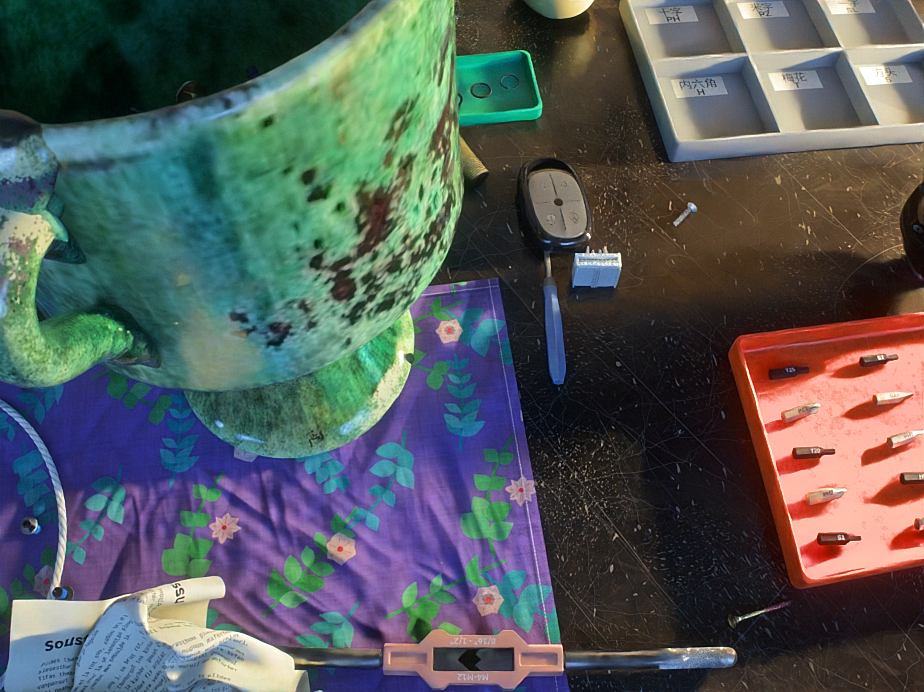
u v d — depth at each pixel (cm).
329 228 26.6
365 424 47.9
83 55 36.7
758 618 43.9
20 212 20.4
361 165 25.4
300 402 45.8
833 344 50.8
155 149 20.4
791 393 49.4
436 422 48.8
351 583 44.8
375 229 28.5
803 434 48.2
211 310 27.6
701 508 46.6
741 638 43.4
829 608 44.0
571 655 41.9
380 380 48.1
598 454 48.1
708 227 54.9
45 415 49.0
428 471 47.5
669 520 46.3
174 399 49.5
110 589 44.5
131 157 20.4
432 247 33.6
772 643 43.3
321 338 31.5
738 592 44.5
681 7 63.8
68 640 41.8
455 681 41.2
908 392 49.3
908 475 46.3
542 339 51.3
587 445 48.3
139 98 40.5
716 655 41.8
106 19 36.5
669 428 48.8
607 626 43.8
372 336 33.8
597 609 44.2
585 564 45.3
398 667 41.5
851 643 43.2
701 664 41.8
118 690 42.0
